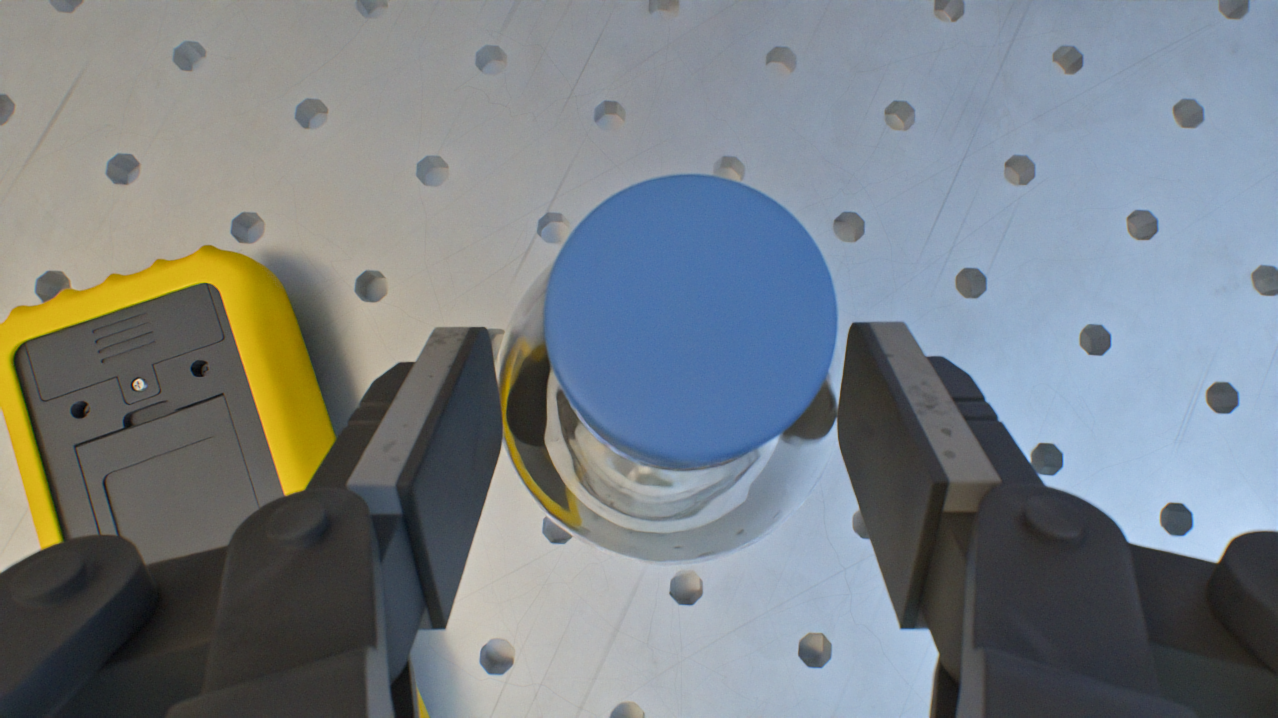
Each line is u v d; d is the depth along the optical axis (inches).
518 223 11.09
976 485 2.89
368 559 2.55
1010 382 11.03
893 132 11.43
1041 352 11.09
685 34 11.51
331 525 2.70
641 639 10.44
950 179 11.37
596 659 10.40
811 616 10.55
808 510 10.72
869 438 3.79
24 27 11.20
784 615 10.54
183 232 10.92
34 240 10.84
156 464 9.38
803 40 11.56
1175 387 11.09
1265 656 2.32
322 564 2.53
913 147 11.41
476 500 3.94
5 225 10.85
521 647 10.38
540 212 11.12
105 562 2.57
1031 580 2.40
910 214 11.28
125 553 2.61
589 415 2.70
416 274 10.95
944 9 12.13
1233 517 10.89
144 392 9.45
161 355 9.52
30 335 9.39
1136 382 11.08
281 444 9.34
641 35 11.49
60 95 11.10
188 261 9.61
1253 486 10.95
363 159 11.13
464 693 10.29
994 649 2.18
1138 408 11.04
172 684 2.55
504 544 10.54
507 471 10.66
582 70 11.39
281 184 11.05
